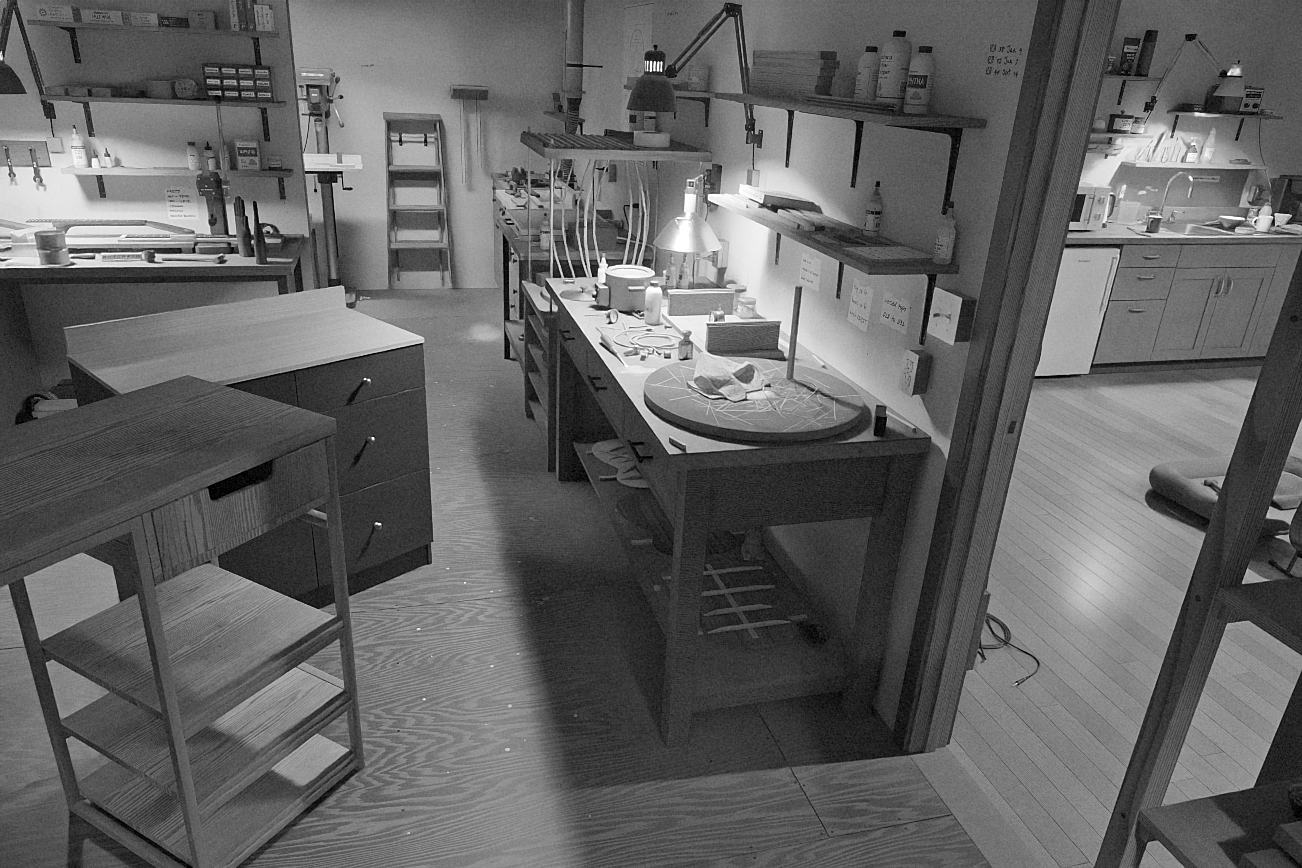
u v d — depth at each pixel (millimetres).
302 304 3099
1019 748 2527
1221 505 1013
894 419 2345
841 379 2651
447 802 2246
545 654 2820
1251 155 6093
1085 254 5324
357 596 3068
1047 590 3319
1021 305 1992
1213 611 1037
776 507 2255
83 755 2334
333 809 2208
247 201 4180
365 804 2228
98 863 2032
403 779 2310
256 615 2139
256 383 2561
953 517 2200
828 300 2788
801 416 2290
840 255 2196
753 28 3225
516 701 2609
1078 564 3510
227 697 1879
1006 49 1923
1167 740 1114
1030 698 2734
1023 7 1864
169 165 4039
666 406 2304
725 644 2576
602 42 5453
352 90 6386
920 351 2286
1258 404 961
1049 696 2747
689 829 2203
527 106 6735
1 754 2323
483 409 4733
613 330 3016
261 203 4199
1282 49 5831
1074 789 2390
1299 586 1032
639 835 2179
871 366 2557
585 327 3033
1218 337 5876
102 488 1615
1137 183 5938
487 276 7157
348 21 6212
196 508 1702
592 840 2158
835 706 2656
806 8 2814
